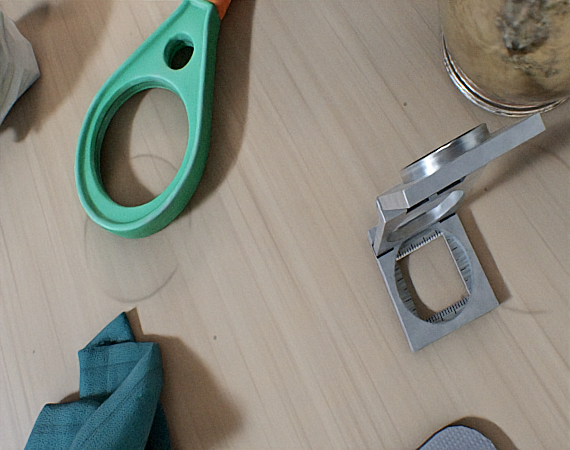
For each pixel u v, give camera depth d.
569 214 0.141
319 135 0.168
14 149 0.202
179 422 0.153
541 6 0.100
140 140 0.187
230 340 0.156
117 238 0.177
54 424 0.150
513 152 0.150
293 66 0.179
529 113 0.149
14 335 0.177
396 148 0.160
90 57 0.205
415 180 0.093
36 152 0.198
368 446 0.137
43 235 0.186
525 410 0.130
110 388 0.155
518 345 0.135
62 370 0.168
